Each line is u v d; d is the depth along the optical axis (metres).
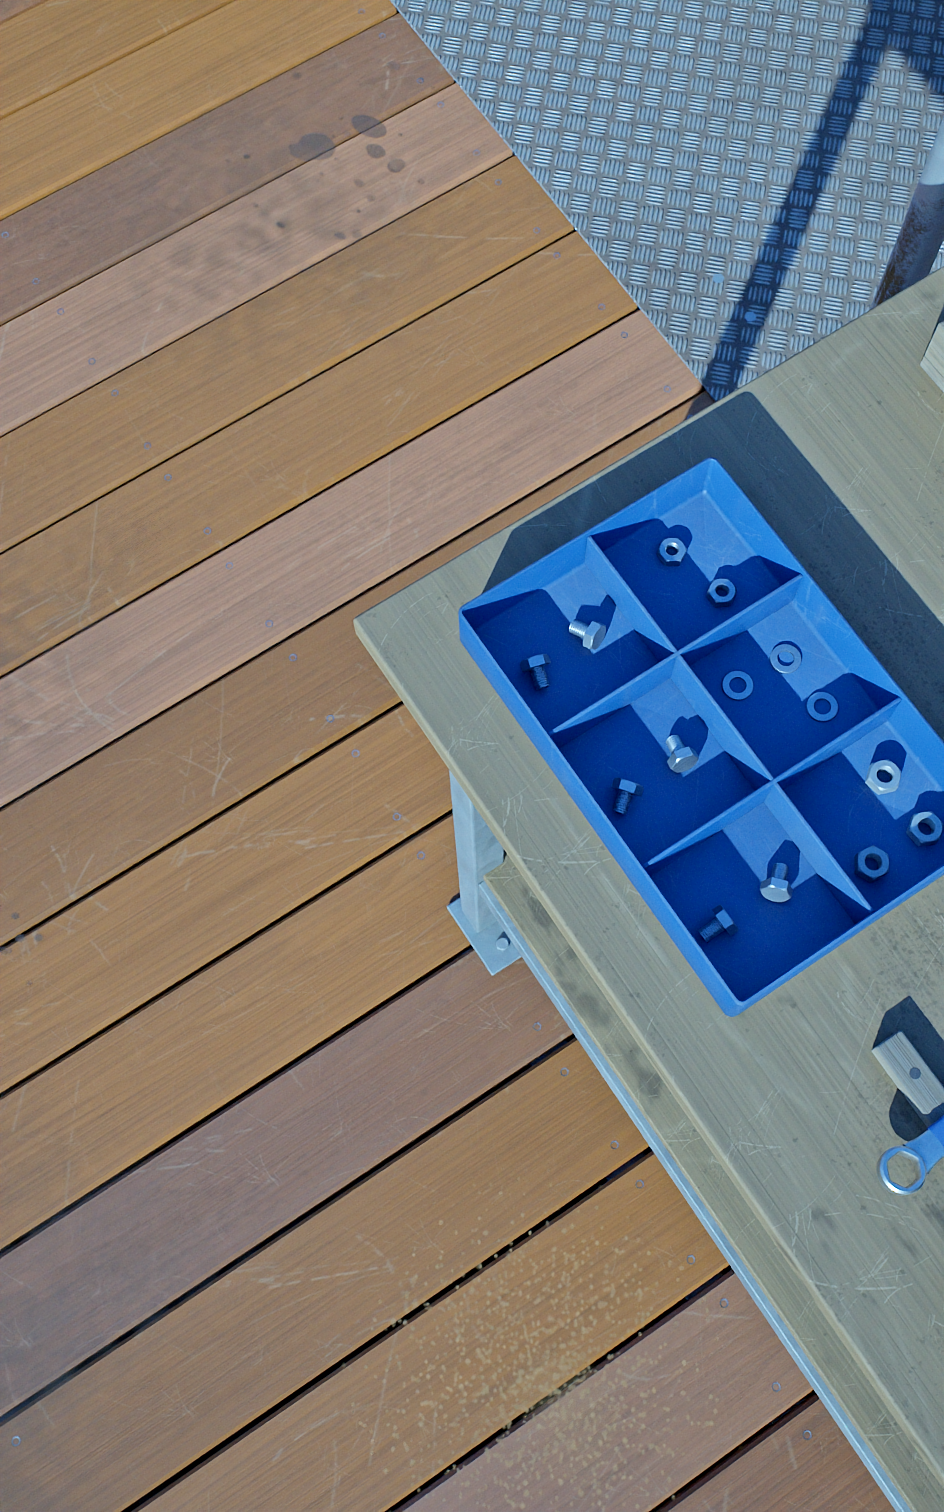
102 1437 1.608
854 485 1.058
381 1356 1.631
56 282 2.062
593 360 2.016
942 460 1.064
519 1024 1.741
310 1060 1.730
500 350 2.022
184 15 2.204
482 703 1.010
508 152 2.127
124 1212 1.679
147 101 2.155
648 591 1.030
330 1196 1.702
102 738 1.854
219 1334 1.639
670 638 1.019
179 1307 1.648
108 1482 1.594
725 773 0.989
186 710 1.865
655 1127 1.456
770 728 0.998
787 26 2.180
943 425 1.073
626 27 2.182
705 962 0.910
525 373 2.025
